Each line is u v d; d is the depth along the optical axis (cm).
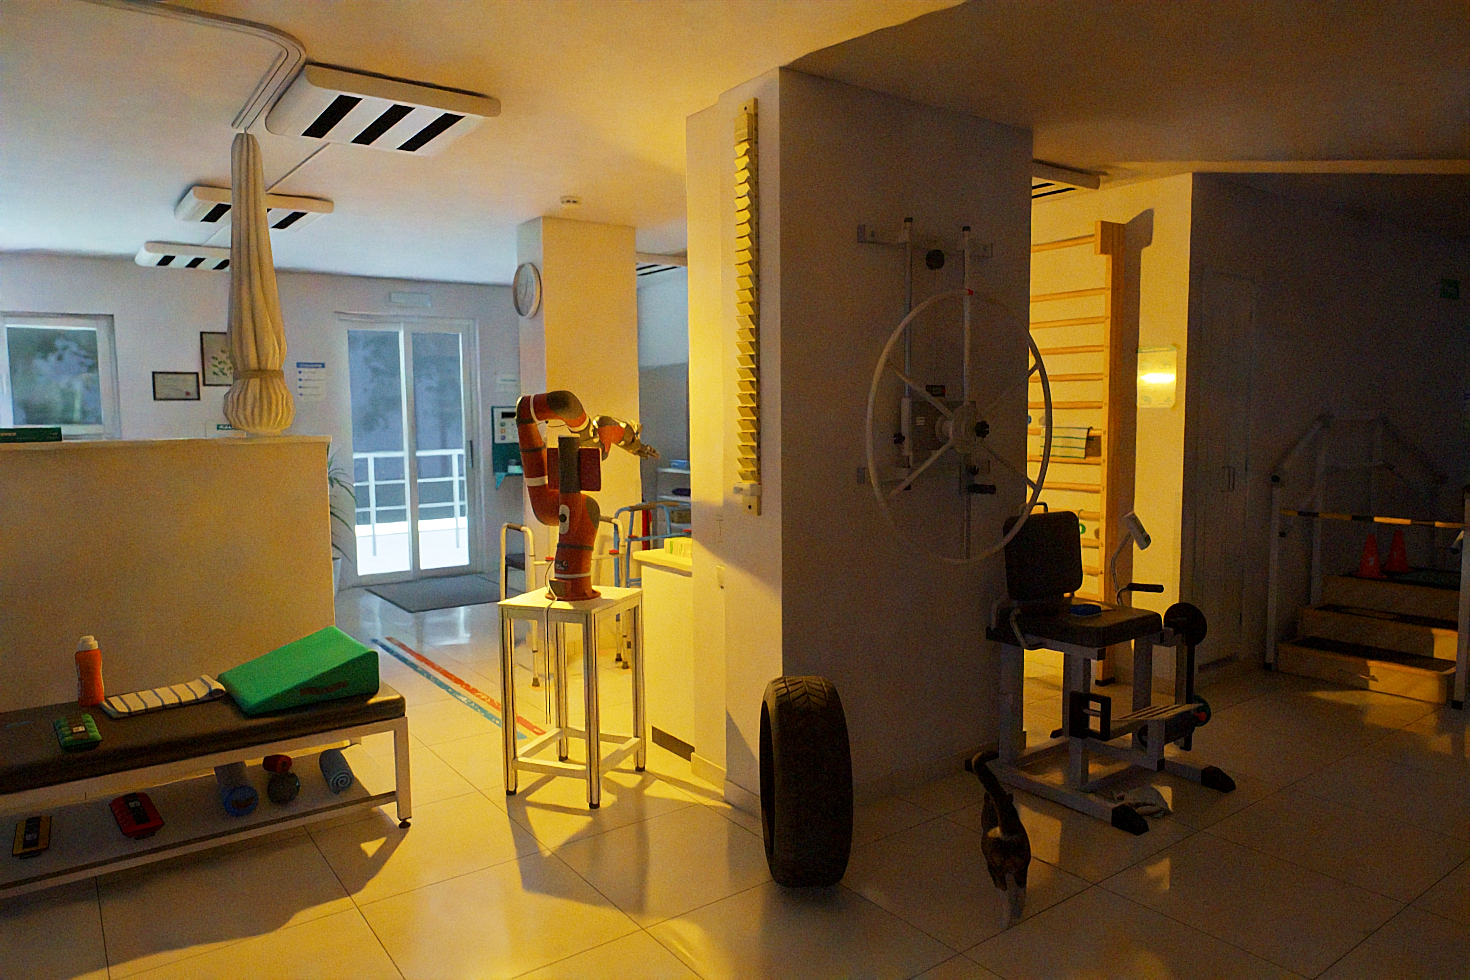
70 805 319.5
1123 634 344.3
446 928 264.4
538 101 332.8
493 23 265.3
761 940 256.7
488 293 824.3
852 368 327.5
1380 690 468.6
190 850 293.7
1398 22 271.4
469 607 694.8
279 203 467.2
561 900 278.8
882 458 338.7
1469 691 456.0
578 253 544.1
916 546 321.1
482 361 825.1
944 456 357.6
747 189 312.6
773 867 273.6
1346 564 571.8
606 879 290.9
